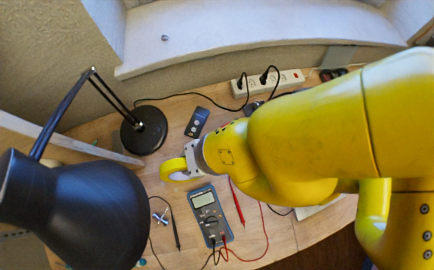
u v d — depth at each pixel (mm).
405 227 71
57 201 82
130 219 123
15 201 51
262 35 388
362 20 458
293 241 441
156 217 438
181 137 513
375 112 63
